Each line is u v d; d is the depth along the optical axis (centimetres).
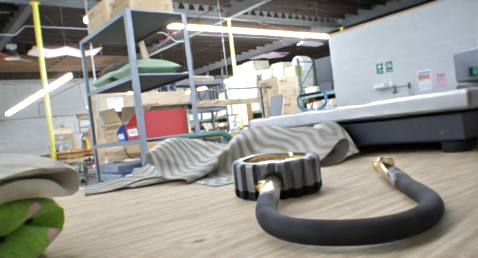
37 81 2109.0
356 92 1048.2
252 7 1279.5
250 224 25.0
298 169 31.6
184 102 629.2
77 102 2222.4
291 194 32.0
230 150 52.9
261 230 23.3
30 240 22.0
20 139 2043.6
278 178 30.4
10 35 1247.0
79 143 2213.9
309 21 1617.3
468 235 18.1
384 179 35.4
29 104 2079.1
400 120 52.2
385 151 59.3
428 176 34.2
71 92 2207.1
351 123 58.1
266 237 21.7
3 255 20.7
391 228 17.5
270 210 21.1
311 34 1276.5
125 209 36.3
